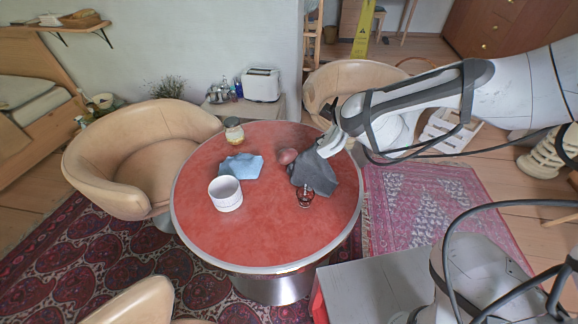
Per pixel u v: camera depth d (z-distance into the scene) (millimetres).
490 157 1858
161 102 1309
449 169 1769
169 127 1402
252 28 1491
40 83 1926
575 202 232
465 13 3154
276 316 1121
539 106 288
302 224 729
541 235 1385
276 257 658
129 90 2075
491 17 2611
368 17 2162
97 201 961
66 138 2090
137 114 1291
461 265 328
